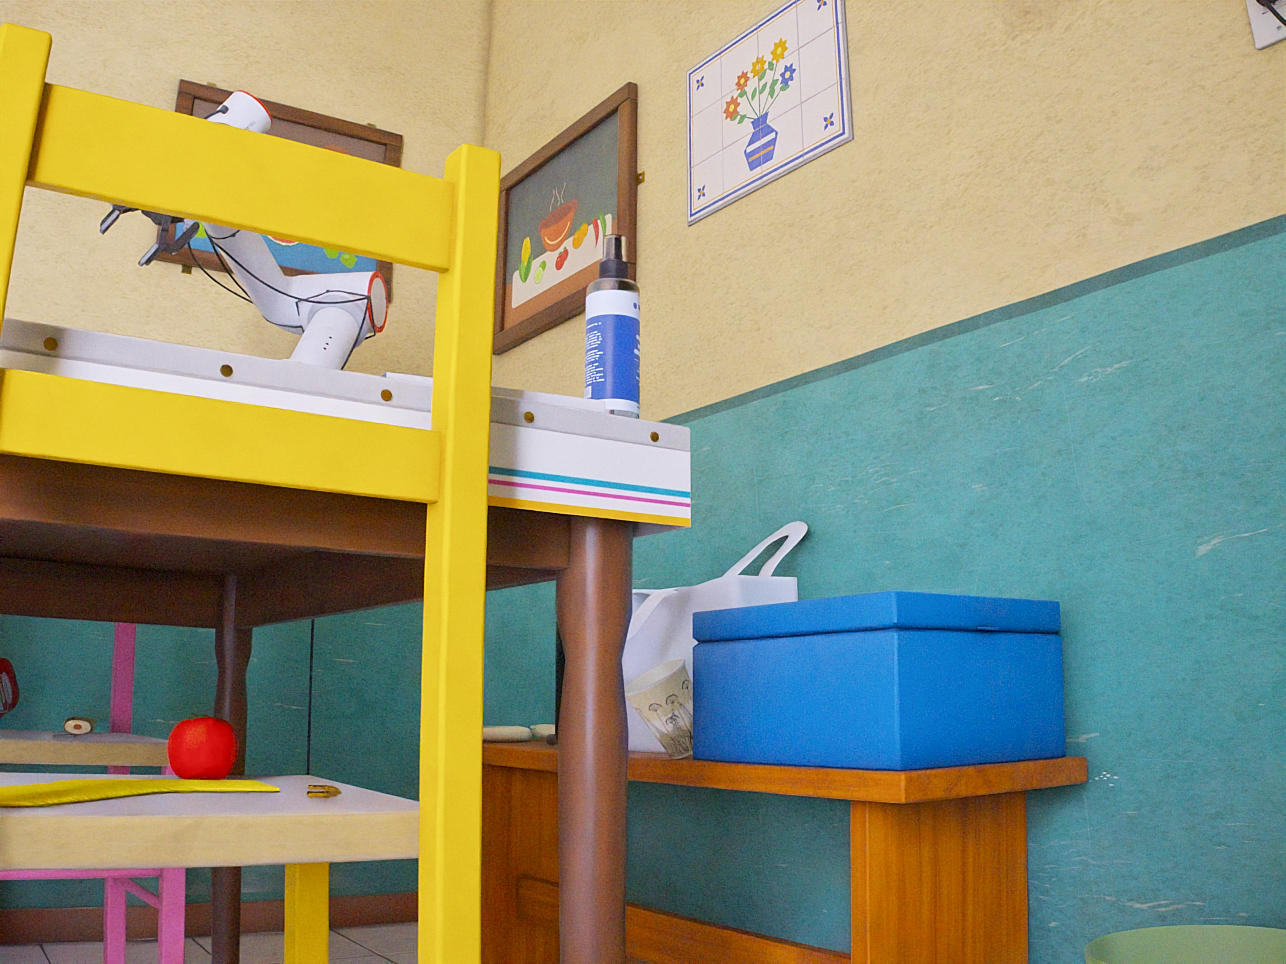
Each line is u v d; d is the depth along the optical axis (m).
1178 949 1.141
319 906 1.014
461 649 0.771
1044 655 1.349
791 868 1.762
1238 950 1.116
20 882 2.117
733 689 1.413
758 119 2.050
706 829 1.945
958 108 1.659
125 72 2.510
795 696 1.321
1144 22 1.399
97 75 2.470
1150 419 1.345
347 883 2.517
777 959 1.483
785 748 1.323
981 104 1.622
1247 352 1.247
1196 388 1.297
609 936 0.910
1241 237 1.265
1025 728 1.308
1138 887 1.274
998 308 1.561
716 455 2.048
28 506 0.727
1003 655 1.304
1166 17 1.371
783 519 1.881
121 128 0.697
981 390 1.571
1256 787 1.174
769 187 2.012
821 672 1.290
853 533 1.745
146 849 0.661
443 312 0.826
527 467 0.903
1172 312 1.334
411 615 2.724
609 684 0.953
